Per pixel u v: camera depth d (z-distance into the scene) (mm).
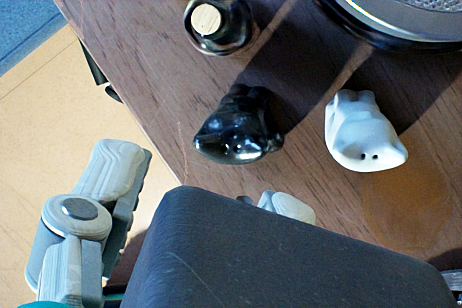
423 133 420
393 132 328
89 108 1245
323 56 421
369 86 420
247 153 329
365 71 419
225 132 330
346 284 56
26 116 1266
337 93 416
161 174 1245
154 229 58
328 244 62
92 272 102
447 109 415
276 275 53
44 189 1286
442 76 412
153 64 438
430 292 61
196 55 433
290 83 427
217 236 55
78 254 105
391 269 62
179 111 441
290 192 439
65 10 441
